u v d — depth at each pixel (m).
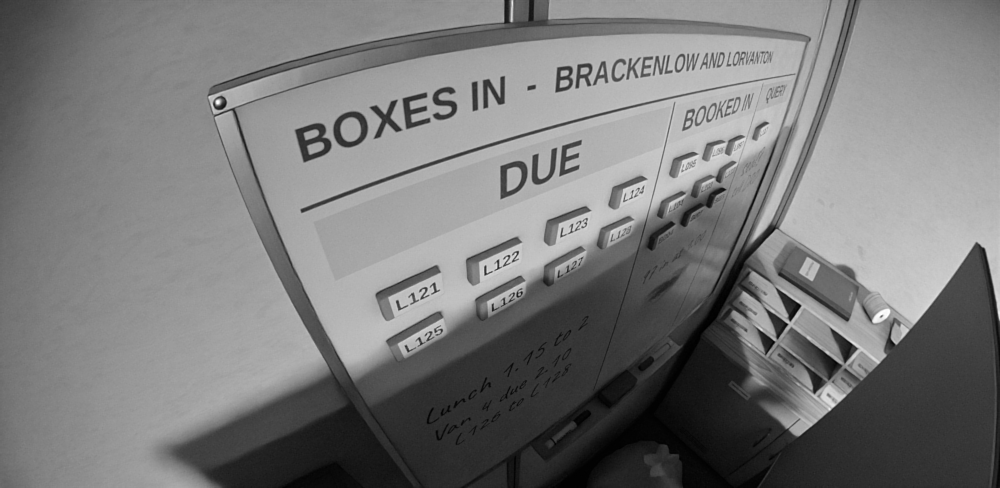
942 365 0.342
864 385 0.639
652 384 1.503
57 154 0.112
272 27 0.174
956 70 0.626
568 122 0.345
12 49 0.065
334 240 0.258
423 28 0.235
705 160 0.568
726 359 1.303
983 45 0.514
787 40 0.581
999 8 0.415
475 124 0.284
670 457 1.200
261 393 0.301
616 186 0.449
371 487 0.527
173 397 0.235
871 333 0.952
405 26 0.227
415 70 0.230
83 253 0.146
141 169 0.158
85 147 0.126
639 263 0.627
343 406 0.385
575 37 0.294
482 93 0.272
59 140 0.111
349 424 0.408
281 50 0.185
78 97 0.111
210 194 0.198
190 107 0.165
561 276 0.462
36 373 0.130
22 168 0.096
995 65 0.504
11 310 0.107
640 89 0.384
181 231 0.194
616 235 0.496
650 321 0.861
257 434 0.320
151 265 0.186
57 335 0.142
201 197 0.194
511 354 0.515
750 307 1.310
